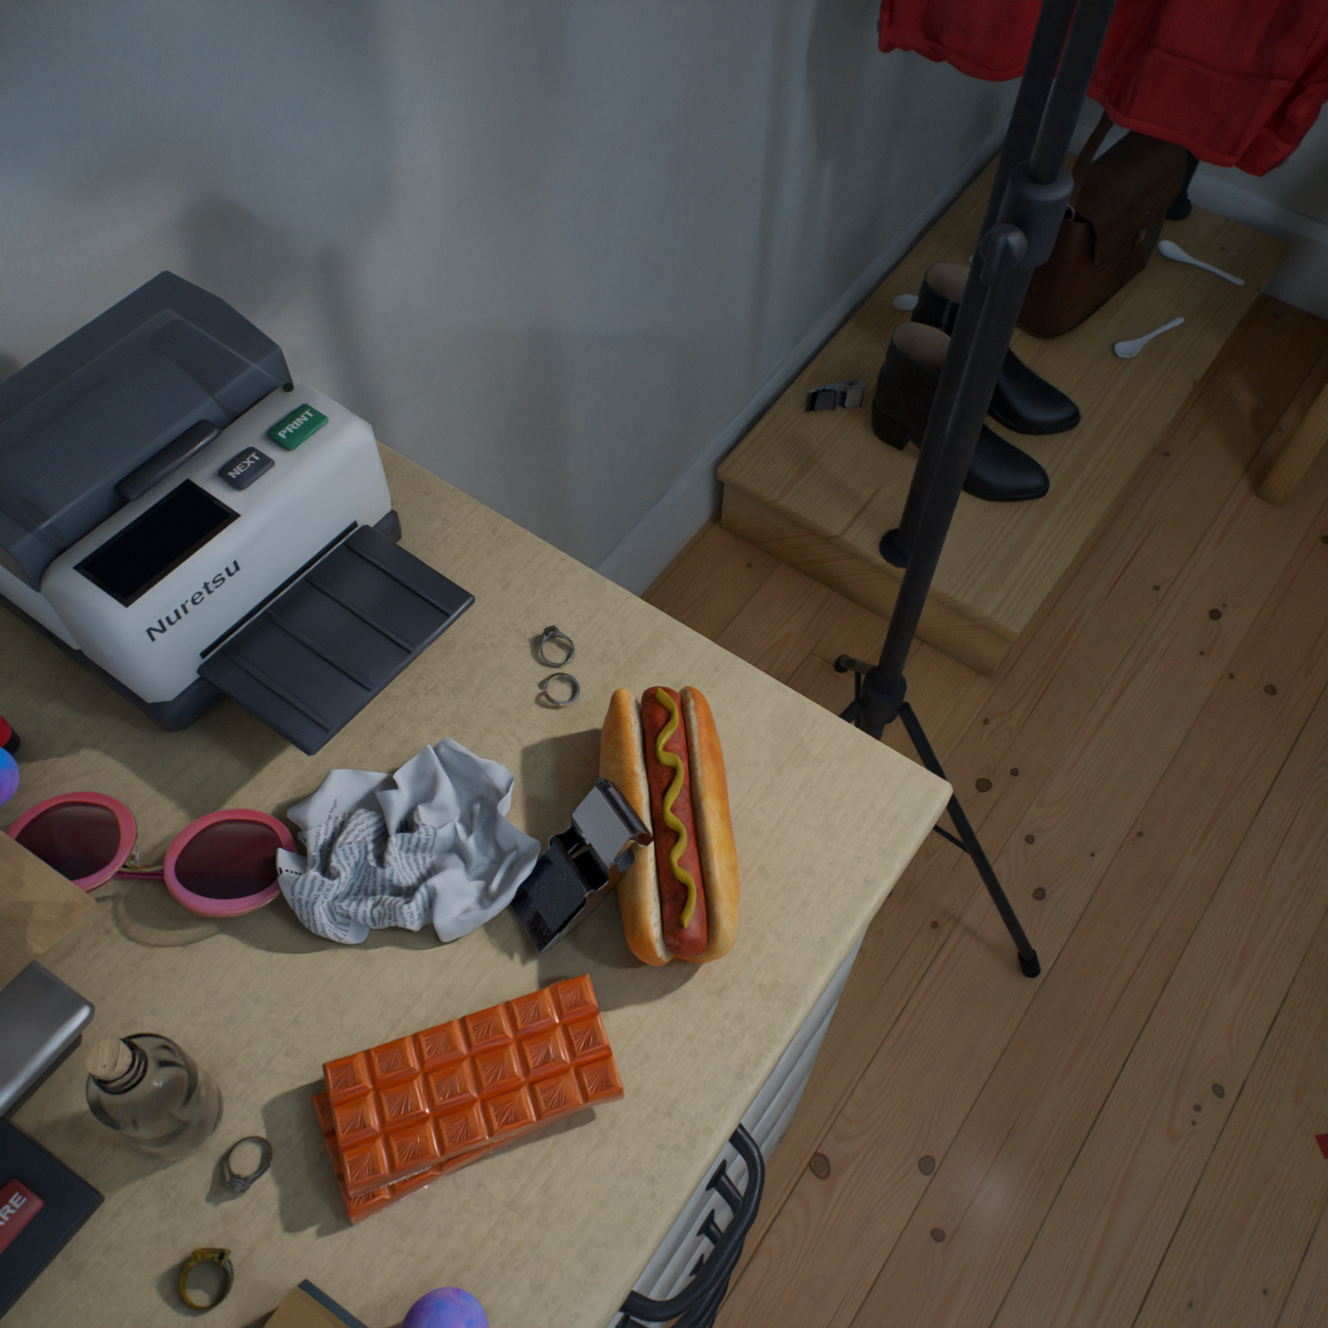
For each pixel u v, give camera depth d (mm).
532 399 1335
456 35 975
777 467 1796
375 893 660
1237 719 1754
